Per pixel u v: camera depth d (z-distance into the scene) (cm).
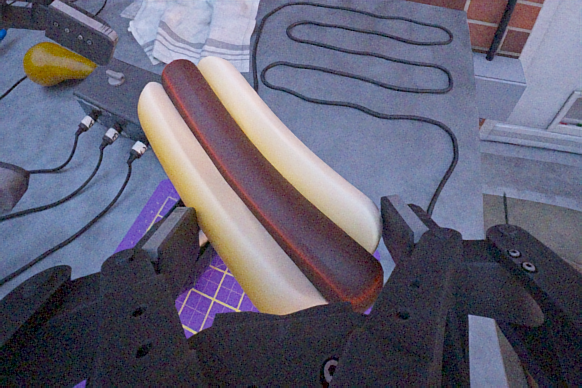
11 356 5.6
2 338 5.6
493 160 116.6
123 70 42.9
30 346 6.1
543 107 109.0
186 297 25.1
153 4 66.7
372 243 10.6
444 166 38.0
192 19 60.2
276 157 14.3
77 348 6.3
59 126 40.3
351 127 43.7
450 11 67.5
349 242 10.3
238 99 16.2
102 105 37.4
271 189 12.5
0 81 46.4
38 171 34.0
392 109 46.3
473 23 73.2
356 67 53.7
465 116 44.7
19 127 39.4
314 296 9.0
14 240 28.4
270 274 9.1
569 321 5.1
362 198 11.9
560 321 5.3
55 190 32.6
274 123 15.3
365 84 50.5
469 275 7.2
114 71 42.6
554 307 5.4
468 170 37.2
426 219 10.1
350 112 46.0
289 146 14.2
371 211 11.2
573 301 5.4
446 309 5.3
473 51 77.2
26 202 31.3
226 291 25.7
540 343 6.4
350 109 46.4
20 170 8.3
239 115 15.9
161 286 5.8
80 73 45.6
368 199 12.0
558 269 6.1
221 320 5.6
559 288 5.6
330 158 39.6
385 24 63.6
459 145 40.6
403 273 6.0
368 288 8.7
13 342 5.6
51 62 43.5
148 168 36.7
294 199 12.1
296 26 62.7
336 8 67.5
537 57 99.1
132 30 59.4
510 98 69.9
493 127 119.7
